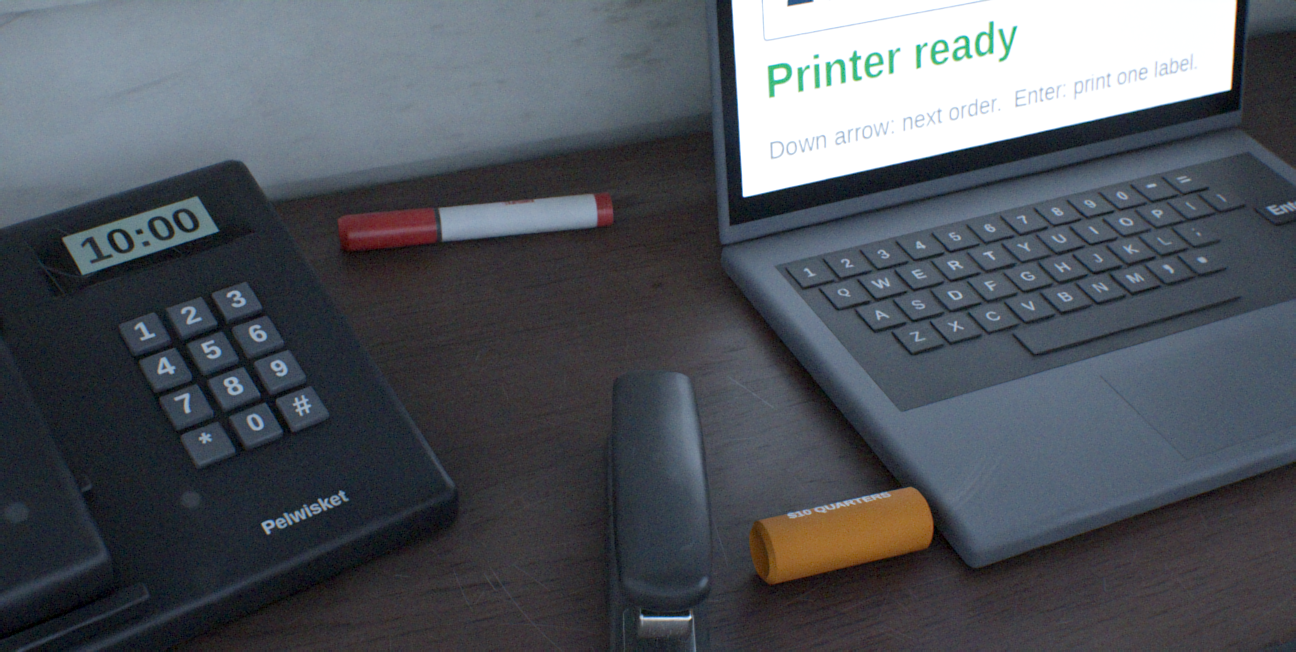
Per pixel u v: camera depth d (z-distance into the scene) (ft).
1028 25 2.701
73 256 2.230
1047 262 2.596
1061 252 2.625
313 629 2.010
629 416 2.099
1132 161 2.862
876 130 2.645
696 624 2.008
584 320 2.526
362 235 2.610
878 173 2.675
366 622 2.022
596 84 2.894
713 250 2.690
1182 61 2.863
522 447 2.290
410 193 2.787
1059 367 2.393
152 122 2.624
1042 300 2.522
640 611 1.870
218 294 2.231
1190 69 2.877
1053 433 2.275
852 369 2.369
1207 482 2.235
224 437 2.091
